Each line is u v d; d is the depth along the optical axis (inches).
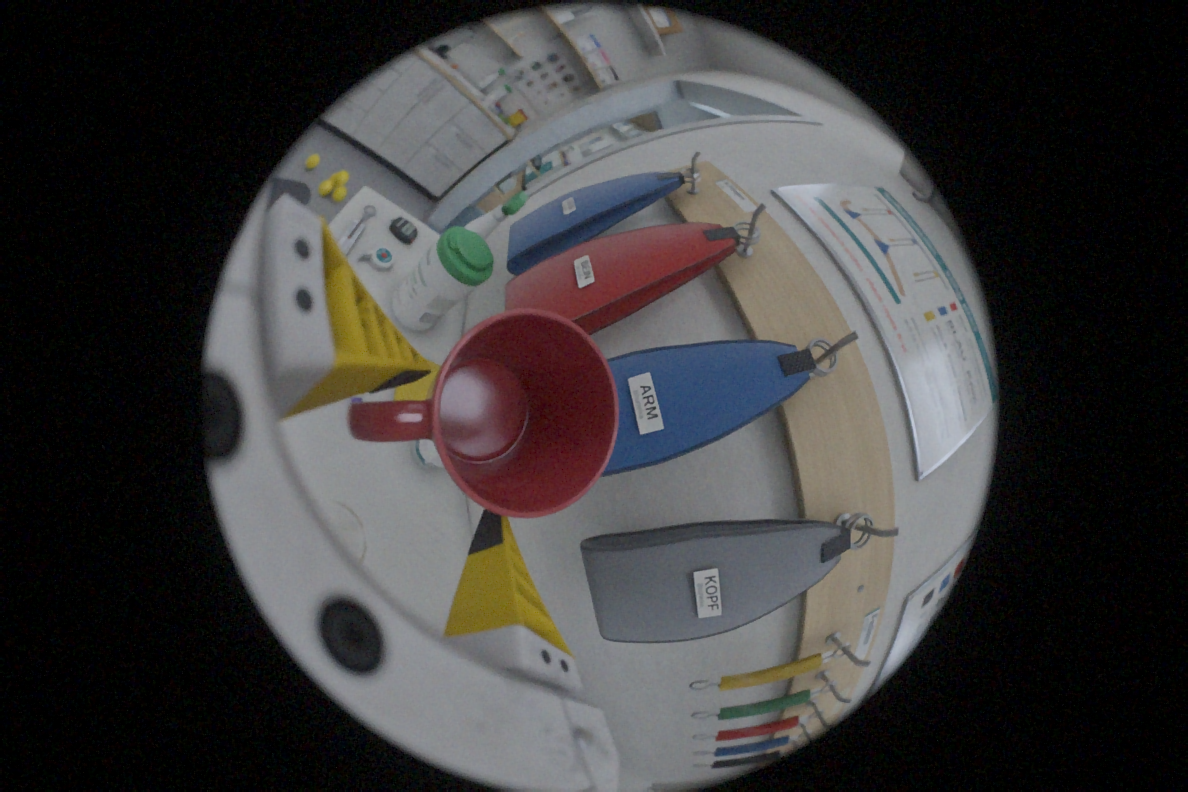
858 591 4.24
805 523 5.87
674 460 10.37
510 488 4.30
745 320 9.56
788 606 6.33
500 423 6.56
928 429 4.13
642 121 104.74
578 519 11.69
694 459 10.01
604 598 7.01
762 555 5.66
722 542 6.24
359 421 2.17
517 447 6.69
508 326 3.68
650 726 5.99
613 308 11.03
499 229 21.96
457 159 39.10
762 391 6.89
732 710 3.95
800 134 8.47
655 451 7.63
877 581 3.80
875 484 5.36
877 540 4.58
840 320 7.16
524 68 20.56
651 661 8.11
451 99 19.46
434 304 12.81
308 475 5.73
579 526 11.59
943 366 3.55
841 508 6.01
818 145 7.63
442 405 5.43
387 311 12.28
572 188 18.23
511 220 21.35
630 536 8.73
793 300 8.35
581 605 10.53
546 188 20.40
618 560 7.17
